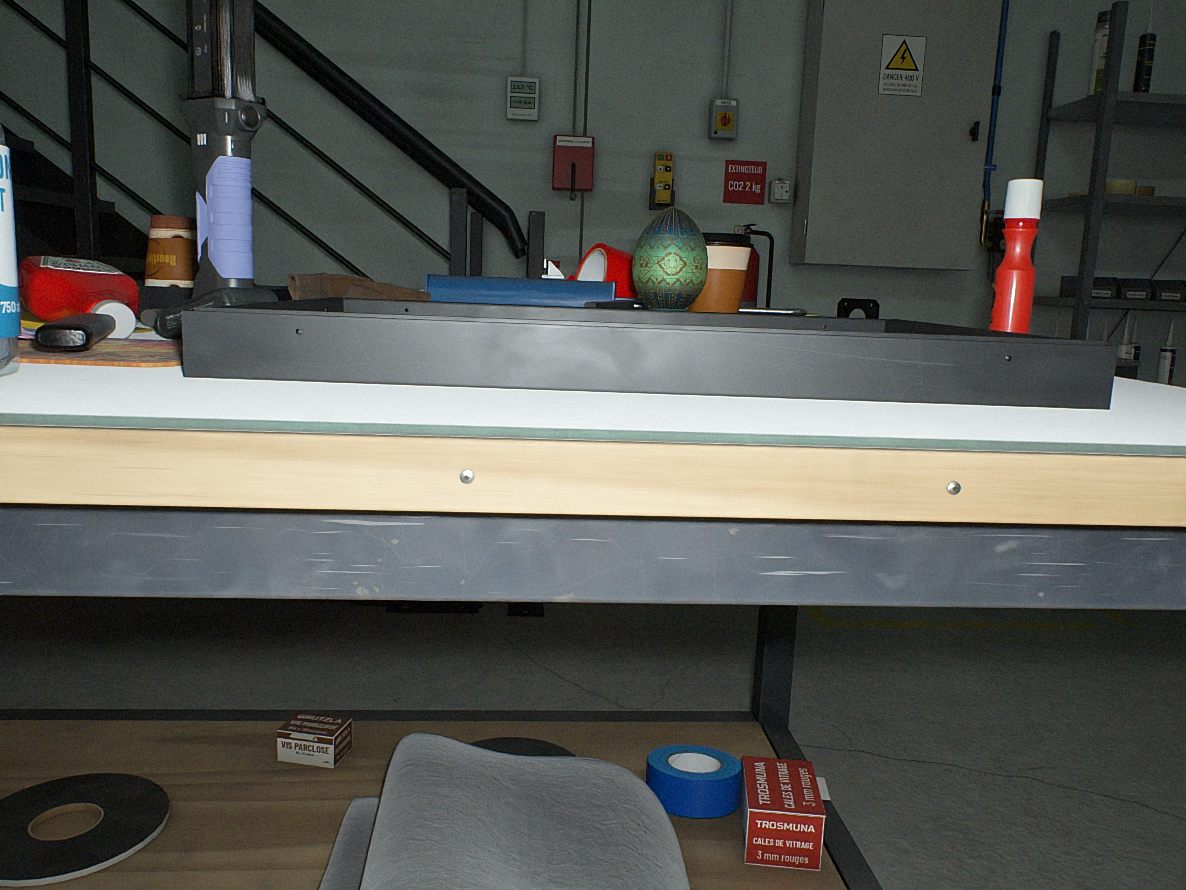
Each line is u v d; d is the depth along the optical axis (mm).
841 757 1855
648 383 503
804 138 3259
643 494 378
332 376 495
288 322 489
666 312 851
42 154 3165
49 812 1167
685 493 380
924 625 2614
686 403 469
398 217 2389
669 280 867
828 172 3171
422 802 918
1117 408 524
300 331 491
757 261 3304
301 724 1335
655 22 3241
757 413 442
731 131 3255
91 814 1178
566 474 375
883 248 3229
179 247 1158
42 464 358
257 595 409
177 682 2068
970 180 3212
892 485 386
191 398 416
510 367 498
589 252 1264
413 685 2101
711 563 422
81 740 1359
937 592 433
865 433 393
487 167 3281
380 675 2146
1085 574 437
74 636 2298
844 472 383
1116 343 3565
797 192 3326
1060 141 3417
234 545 405
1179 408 537
